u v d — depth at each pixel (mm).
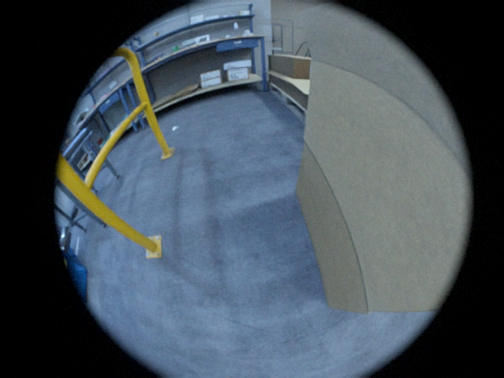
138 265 538
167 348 280
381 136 167
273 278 549
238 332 407
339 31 93
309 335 383
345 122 253
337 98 243
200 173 859
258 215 704
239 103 1405
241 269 572
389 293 151
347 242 333
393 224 173
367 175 232
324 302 469
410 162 120
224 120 1194
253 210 718
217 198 760
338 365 231
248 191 776
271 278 549
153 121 711
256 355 331
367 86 145
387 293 157
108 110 1118
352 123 232
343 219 348
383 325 310
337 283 385
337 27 86
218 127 1132
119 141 1464
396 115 117
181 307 452
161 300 454
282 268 570
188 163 916
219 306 477
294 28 2082
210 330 402
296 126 1095
